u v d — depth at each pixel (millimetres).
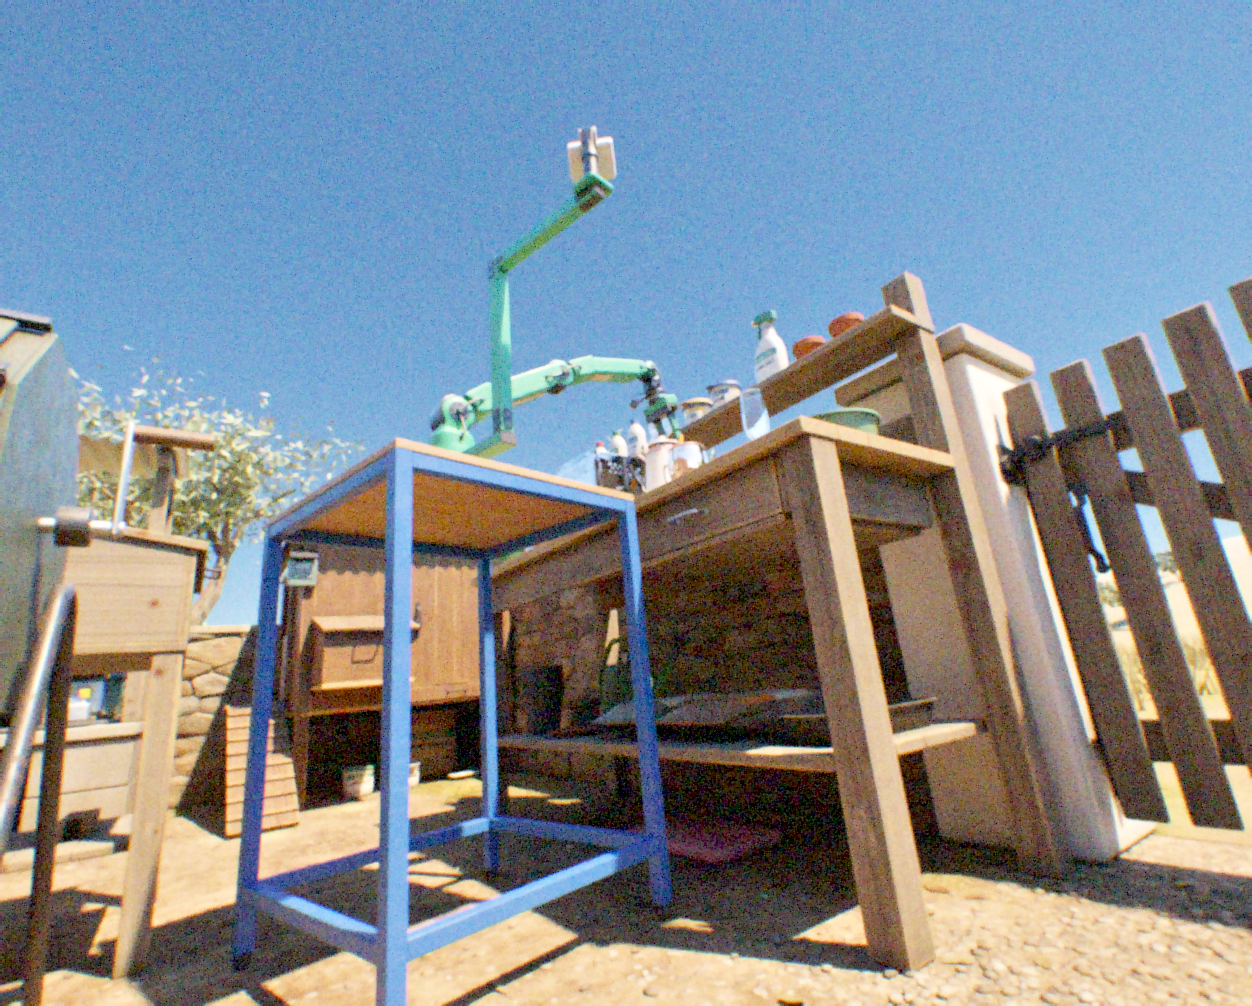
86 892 1719
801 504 1095
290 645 3140
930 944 901
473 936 1151
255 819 1162
